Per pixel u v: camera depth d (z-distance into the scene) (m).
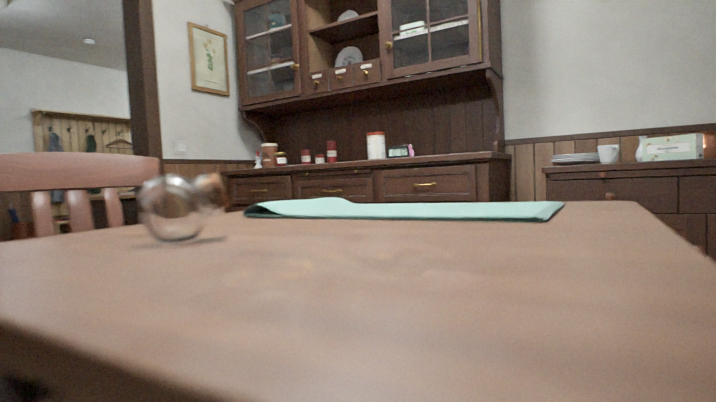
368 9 2.534
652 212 1.533
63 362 0.180
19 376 0.300
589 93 1.991
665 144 1.576
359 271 0.285
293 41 2.428
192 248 0.426
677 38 1.799
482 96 2.226
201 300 0.232
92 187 0.975
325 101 2.526
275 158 2.420
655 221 0.454
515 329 0.167
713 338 0.147
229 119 2.795
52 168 0.911
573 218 0.518
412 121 2.443
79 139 5.304
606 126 1.965
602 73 1.956
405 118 2.464
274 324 0.187
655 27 1.836
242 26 2.625
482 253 0.326
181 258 0.370
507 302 0.202
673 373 0.125
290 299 0.226
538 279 0.241
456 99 2.299
